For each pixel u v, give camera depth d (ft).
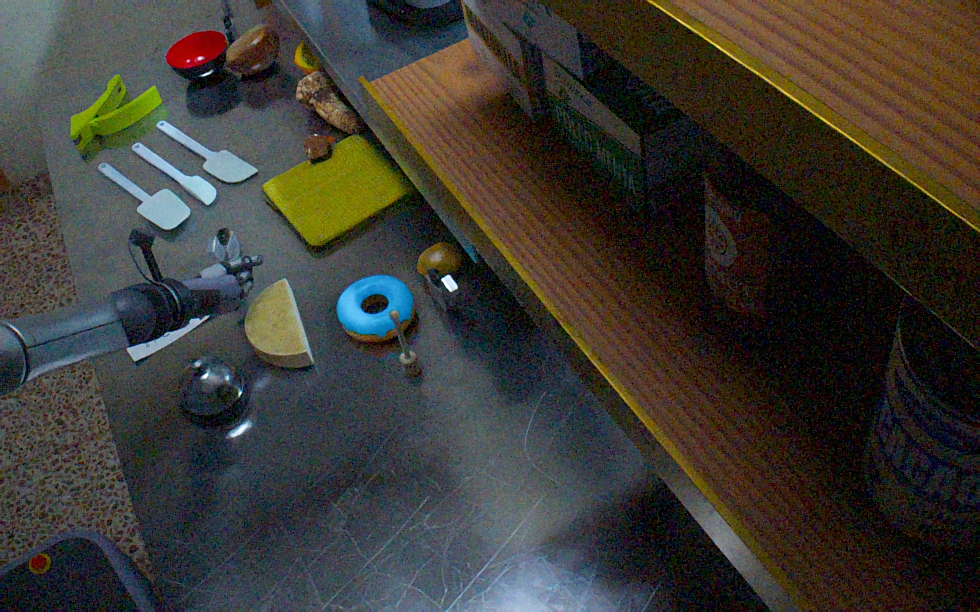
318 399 3.576
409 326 3.793
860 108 0.830
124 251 4.575
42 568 5.277
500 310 3.749
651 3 1.016
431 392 3.485
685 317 1.745
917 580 1.155
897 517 1.219
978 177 0.715
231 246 4.310
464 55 2.671
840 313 1.638
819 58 0.905
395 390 3.532
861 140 0.761
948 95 0.807
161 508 3.264
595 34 1.174
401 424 3.389
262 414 3.567
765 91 0.868
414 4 4.579
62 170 5.270
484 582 2.756
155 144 5.283
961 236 0.661
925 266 0.715
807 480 1.375
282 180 4.687
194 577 2.982
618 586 2.622
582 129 2.134
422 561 2.876
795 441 1.445
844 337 1.590
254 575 2.952
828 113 0.801
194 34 5.839
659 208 1.977
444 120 2.452
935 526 1.155
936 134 0.772
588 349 1.716
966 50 0.850
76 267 4.546
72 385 7.664
